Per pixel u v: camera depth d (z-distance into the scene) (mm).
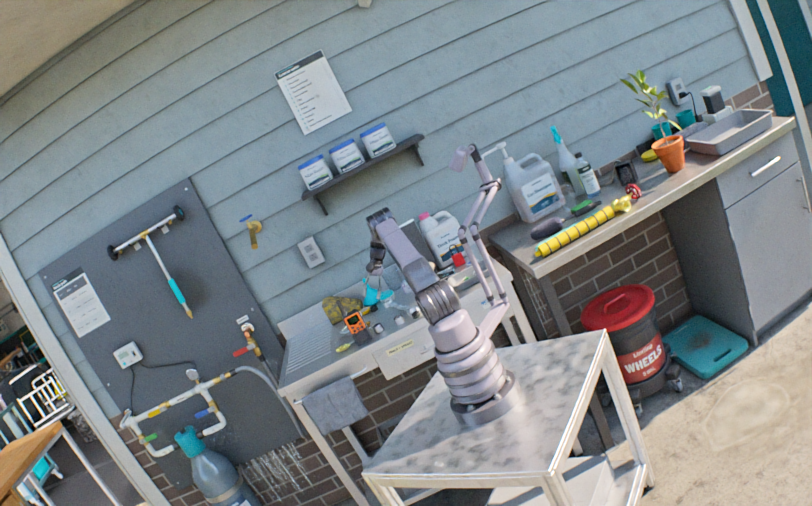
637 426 1776
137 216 2310
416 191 2452
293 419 2346
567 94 2435
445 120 2400
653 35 2427
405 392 2615
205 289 2402
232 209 2379
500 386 1574
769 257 2088
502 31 2356
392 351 2026
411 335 2024
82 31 2095
